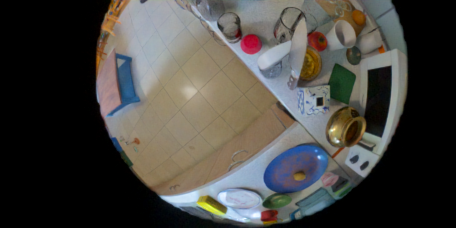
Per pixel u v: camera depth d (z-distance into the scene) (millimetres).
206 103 1362
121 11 1499
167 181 1130
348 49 457
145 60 1407
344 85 469
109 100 913
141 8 1477
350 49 448
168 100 1366
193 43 1414
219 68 1390
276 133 648
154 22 1447
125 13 1487
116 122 1329
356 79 475
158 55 1409
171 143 1322
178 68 1394
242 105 1359
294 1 503
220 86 1375
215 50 1405
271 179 433
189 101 1365
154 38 1428
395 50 234
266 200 419
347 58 463
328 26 494
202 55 1402
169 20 1443
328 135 389
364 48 444
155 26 1441
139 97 1369
